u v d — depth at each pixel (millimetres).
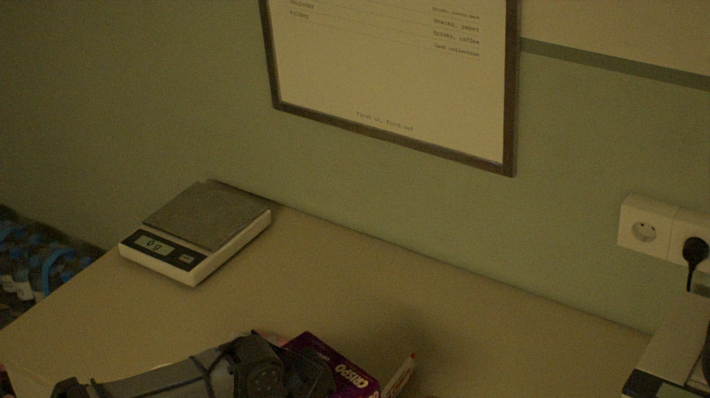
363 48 1727
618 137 1521
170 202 2040
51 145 2549
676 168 1489
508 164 1660
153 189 2372
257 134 2033
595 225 1637
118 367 1716
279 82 1901
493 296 1801
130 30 2102
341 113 1844
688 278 1515
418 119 1738
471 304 1787
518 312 1759
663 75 1421
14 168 2733
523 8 1501
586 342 1682
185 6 1958
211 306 1836
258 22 1859
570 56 1496
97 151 2432
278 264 1928
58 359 1745
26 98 2500
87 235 2686
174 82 2106
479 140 1680
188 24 1981
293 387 1232
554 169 1626
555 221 1683
